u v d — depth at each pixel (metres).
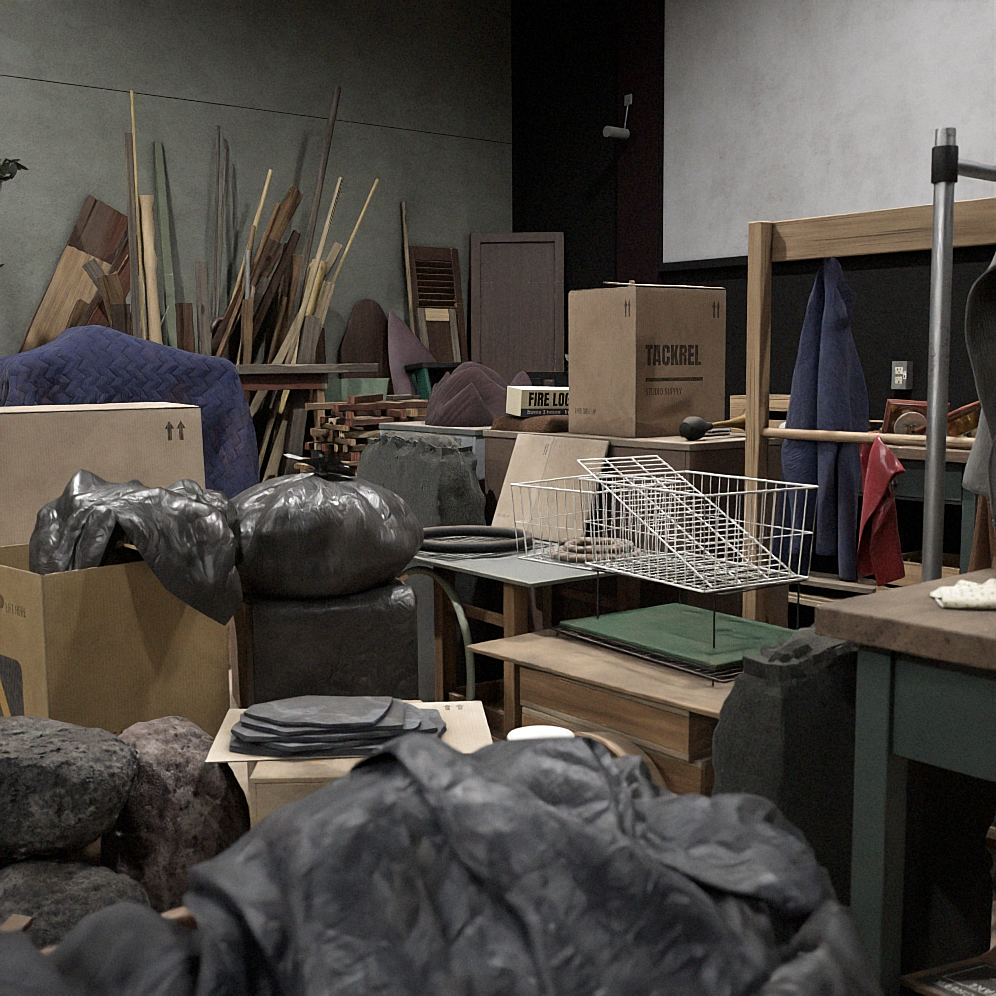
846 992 0.917
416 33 6.286
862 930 1.625
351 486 2.997
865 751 1.601
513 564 3.132
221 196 5.686
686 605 3.060
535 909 0.891
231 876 0.922
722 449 3.310
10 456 3.330
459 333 6.501
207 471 4.541
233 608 2.610
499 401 4.128
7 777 2.082
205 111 5.602
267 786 2.260
